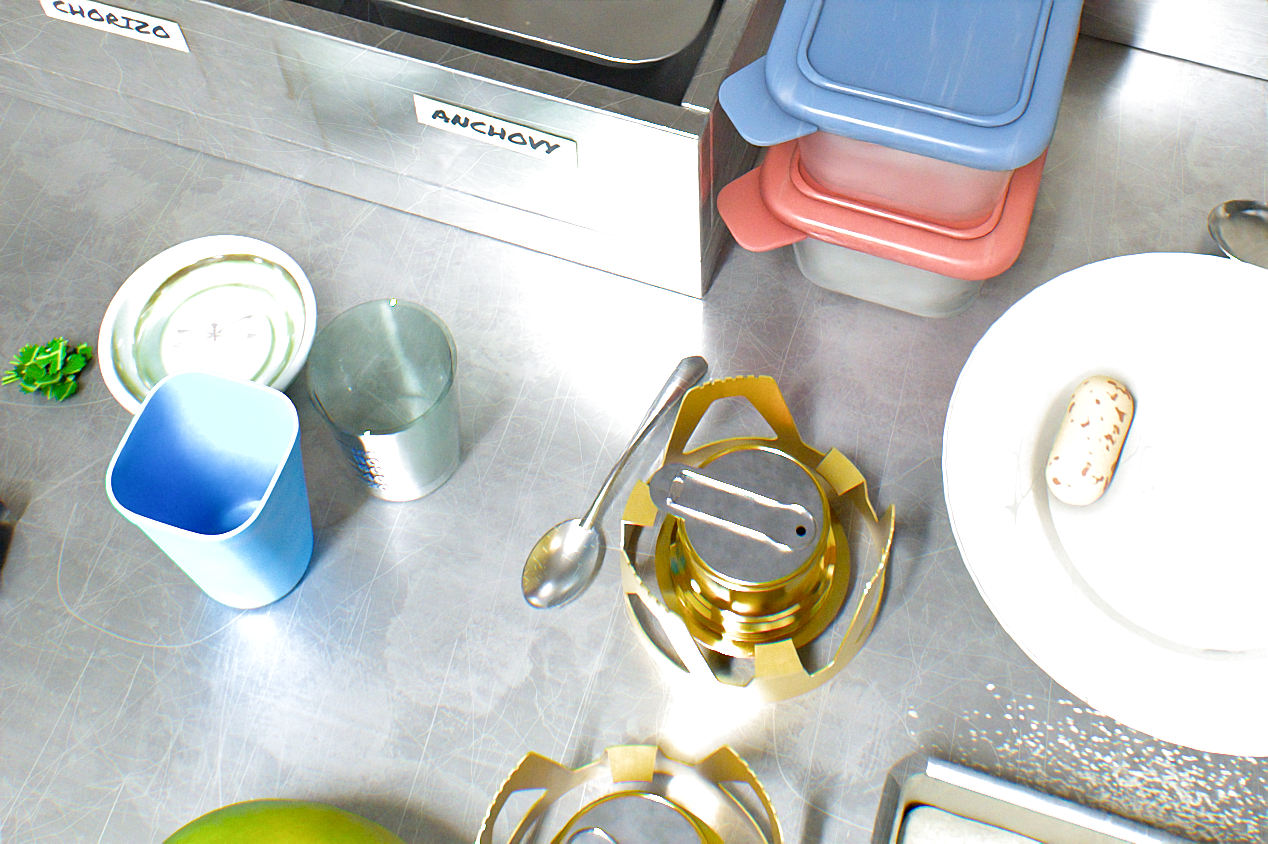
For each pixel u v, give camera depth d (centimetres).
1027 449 77.8
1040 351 80.2
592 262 84.7
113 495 68.0
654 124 74.3
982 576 73.3
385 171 84.8
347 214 87.3
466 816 70.0
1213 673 71.6
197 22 80.3
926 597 74.9
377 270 85.3
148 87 86.5
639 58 75.5
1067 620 72.8
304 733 72.1
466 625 74.6
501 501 78.0
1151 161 88.1
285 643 74.3
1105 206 86.6
